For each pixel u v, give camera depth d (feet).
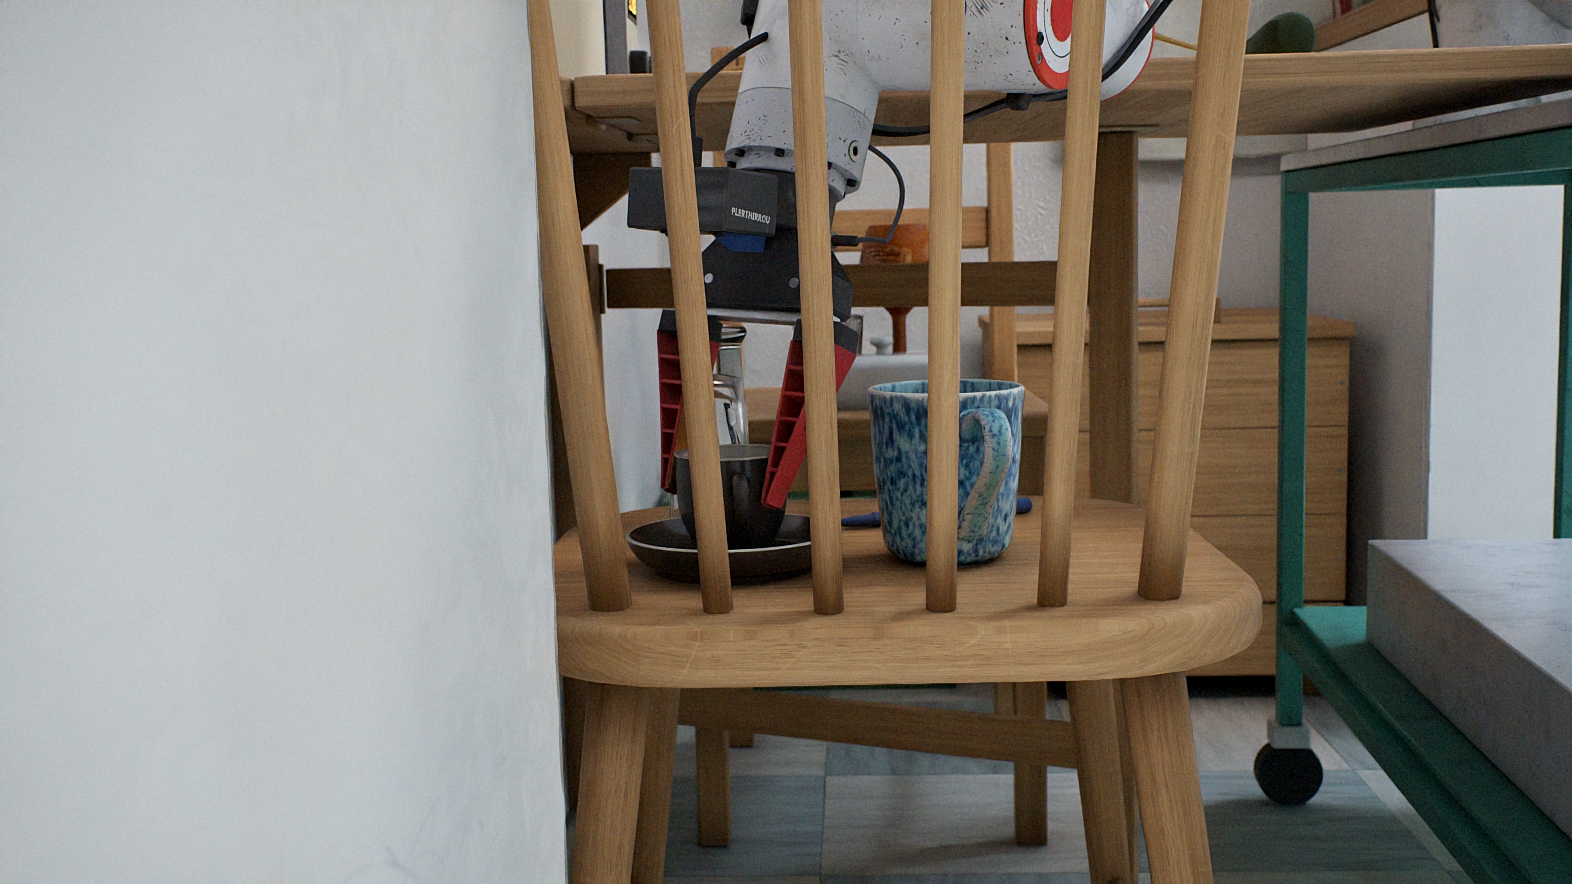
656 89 2.499
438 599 1.868
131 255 1.239
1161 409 2.662
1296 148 8.255
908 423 2.968
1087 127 2.491
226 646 1.379
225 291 1.382
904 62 2.964
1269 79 3.499
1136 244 4.794
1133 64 3.266
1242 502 7.180
